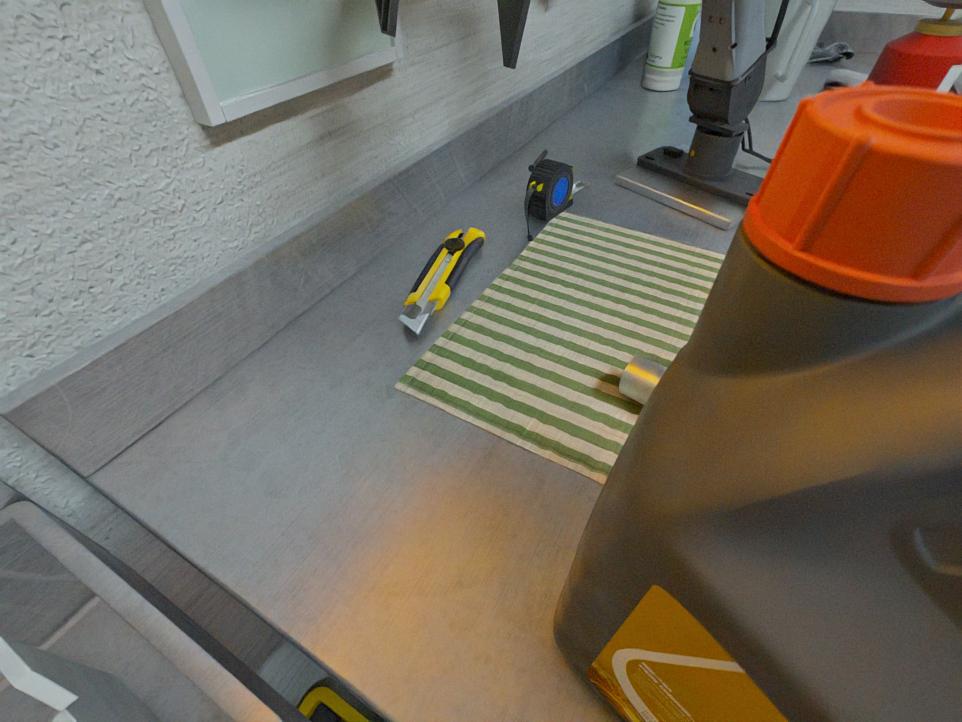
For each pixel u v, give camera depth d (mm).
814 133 93
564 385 399
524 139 771
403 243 561
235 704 227
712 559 116
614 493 153
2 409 282
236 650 629
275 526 311
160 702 320
